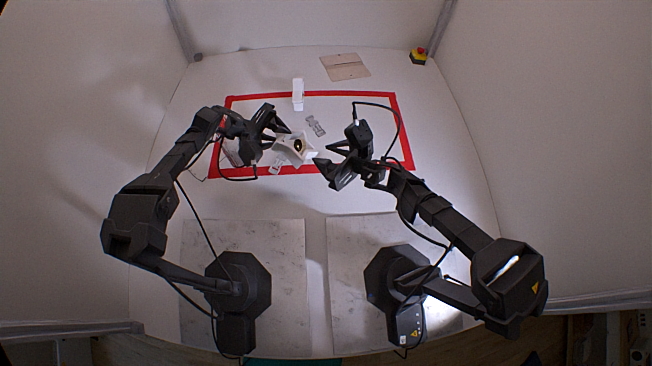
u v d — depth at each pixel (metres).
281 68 0.944
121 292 0.462
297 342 0.505
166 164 0.286
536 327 1.148
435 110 0.893
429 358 1.121
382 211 0.690
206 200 0.667
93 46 0.323
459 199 0.723
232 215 0.654
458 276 0.602
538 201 0.501
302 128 0.803
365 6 0.841
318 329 0.534
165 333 0.466
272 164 0.735
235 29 0.882
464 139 0.839
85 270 0.330
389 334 0.518
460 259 0.634
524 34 0.446
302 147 0.613
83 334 0.227
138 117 0.630
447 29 0.876
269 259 0.599
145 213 0.201
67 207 0.302
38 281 0.162
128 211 0.199
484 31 0.632
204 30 0.842
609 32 0.162
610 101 0.219
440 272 0.443
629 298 0.133
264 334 0.507
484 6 0.580
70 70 0.264
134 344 0.942
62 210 0.282
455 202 0.717
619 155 0.216
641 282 0.125
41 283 0.169
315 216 0.672
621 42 0.143
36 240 0.183
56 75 0.220
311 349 0.500
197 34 0.851
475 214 0.702
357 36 0.999
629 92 0.162
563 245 0.387
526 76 0.494
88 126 0.380
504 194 0.663
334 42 1.029
